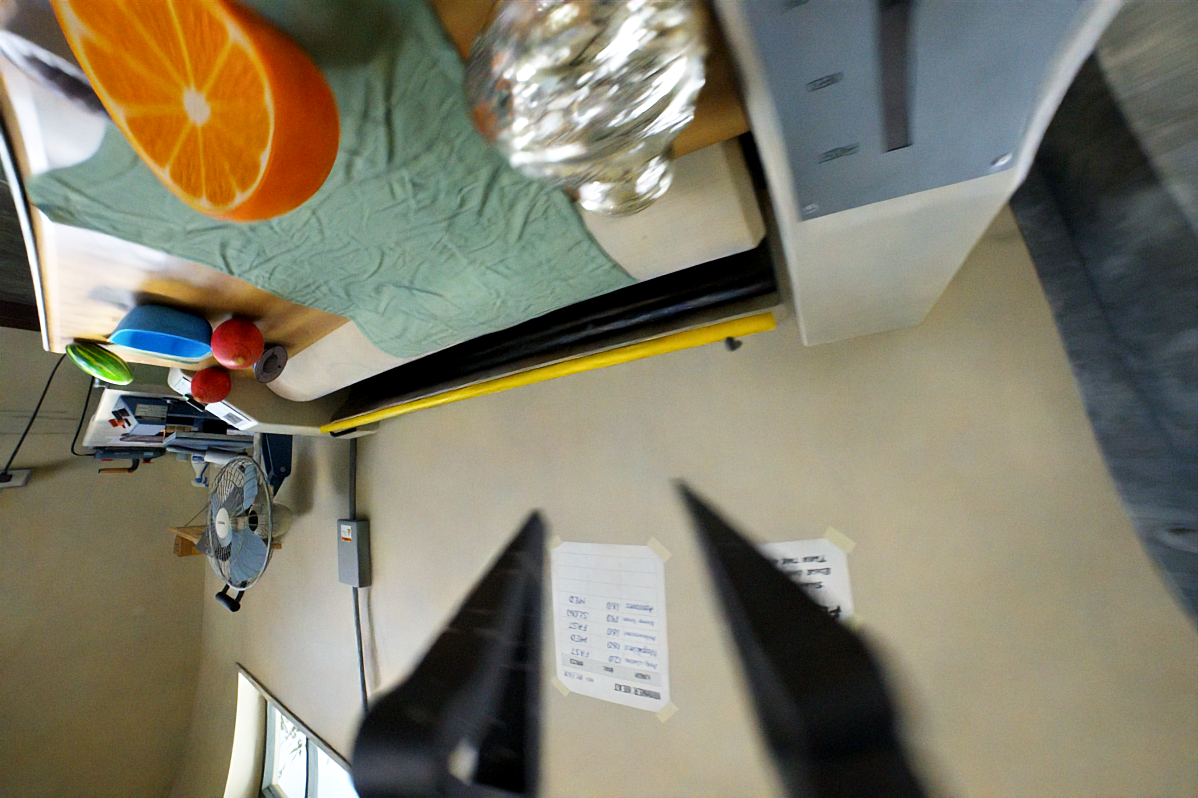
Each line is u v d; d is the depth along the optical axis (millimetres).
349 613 1122
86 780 1785
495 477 866
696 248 360
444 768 56
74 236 281
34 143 212
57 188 238
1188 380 332
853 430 535
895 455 502
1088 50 367
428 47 184
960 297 477
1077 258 403
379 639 1024
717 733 556
